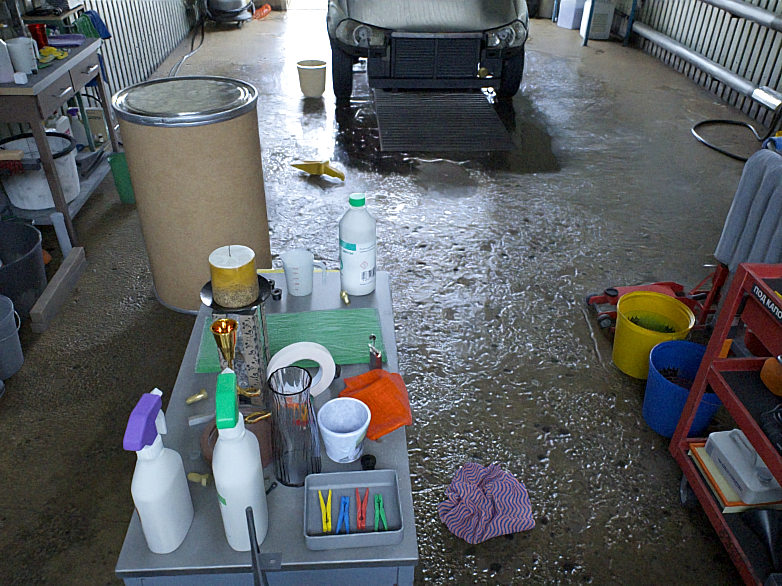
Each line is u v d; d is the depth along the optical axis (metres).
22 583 1.806
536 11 8.935
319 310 1.460
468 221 3.691
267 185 4.041
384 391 1.199
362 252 1.454
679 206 3.901
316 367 1.305
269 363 1.168
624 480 2.149
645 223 3.708
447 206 3.842
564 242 3.504
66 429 2.292
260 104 5.371
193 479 1.051
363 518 0.995
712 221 3.745
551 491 2.106
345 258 1.472
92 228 3.530
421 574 1.851
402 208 3.808
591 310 2.971
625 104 5.563
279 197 3.901
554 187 4.099
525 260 3.336
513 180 4.180
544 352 2.706
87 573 1.834
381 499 1.021
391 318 1.450
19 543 1.910
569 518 2.020
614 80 6.183
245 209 2.717
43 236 3.447
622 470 2.185
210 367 1.285
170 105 2.497
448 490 2.089
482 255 3.369
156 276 2.875
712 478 1.886
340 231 1.448
